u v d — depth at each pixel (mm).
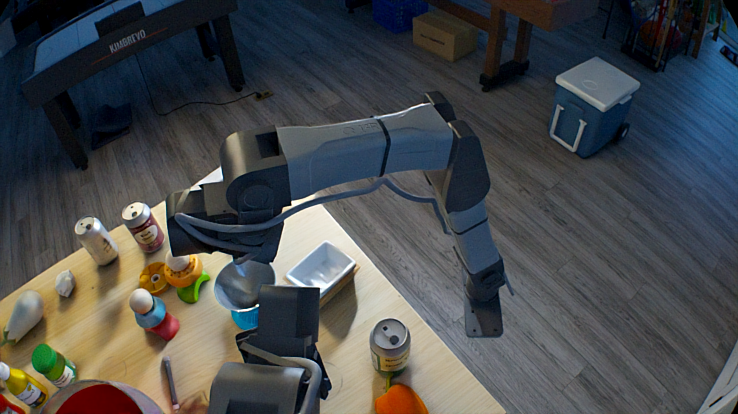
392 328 689
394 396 660
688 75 2996
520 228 2081
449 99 2777
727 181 2201
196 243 450
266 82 3036
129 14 2128
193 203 449
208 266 929
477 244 669
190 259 843
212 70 3223
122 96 3126
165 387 750
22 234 2246
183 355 794
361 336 809
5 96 3575
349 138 452
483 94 2800
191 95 3015
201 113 2854
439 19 3081
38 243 2191
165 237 988
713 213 2048
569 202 2168
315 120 2706
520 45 2736
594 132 2194
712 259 1856
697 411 1375
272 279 787
